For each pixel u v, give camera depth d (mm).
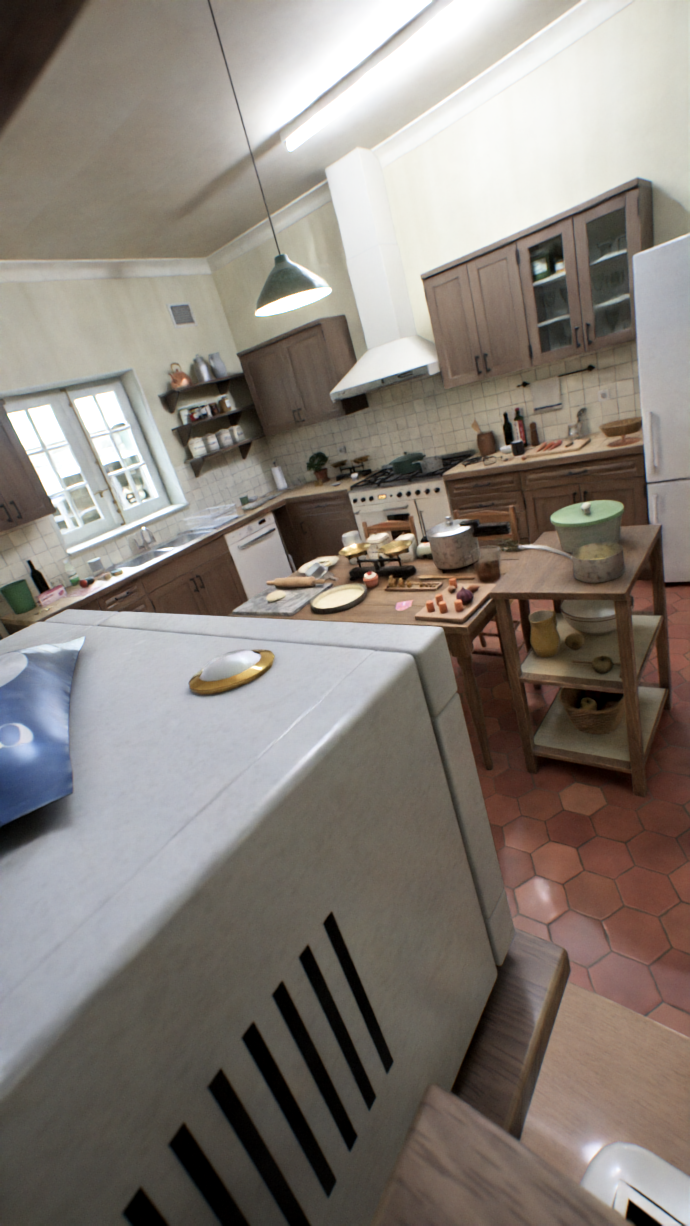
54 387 4236
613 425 3638
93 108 2448
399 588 2528
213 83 2524
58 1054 147
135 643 412
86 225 3547
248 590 4775
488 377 3739
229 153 3183
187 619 436
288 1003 213
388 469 4882
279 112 2924
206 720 273
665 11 2806
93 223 3548
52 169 2814
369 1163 259
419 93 3208
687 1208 402
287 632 352
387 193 3890
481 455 4208
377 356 4150
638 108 2994
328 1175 235
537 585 1936
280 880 208
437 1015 306
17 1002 156
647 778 2116
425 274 3648
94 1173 156
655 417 3012
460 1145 179
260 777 218
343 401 4522
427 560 2811
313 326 4335
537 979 376
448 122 3487
